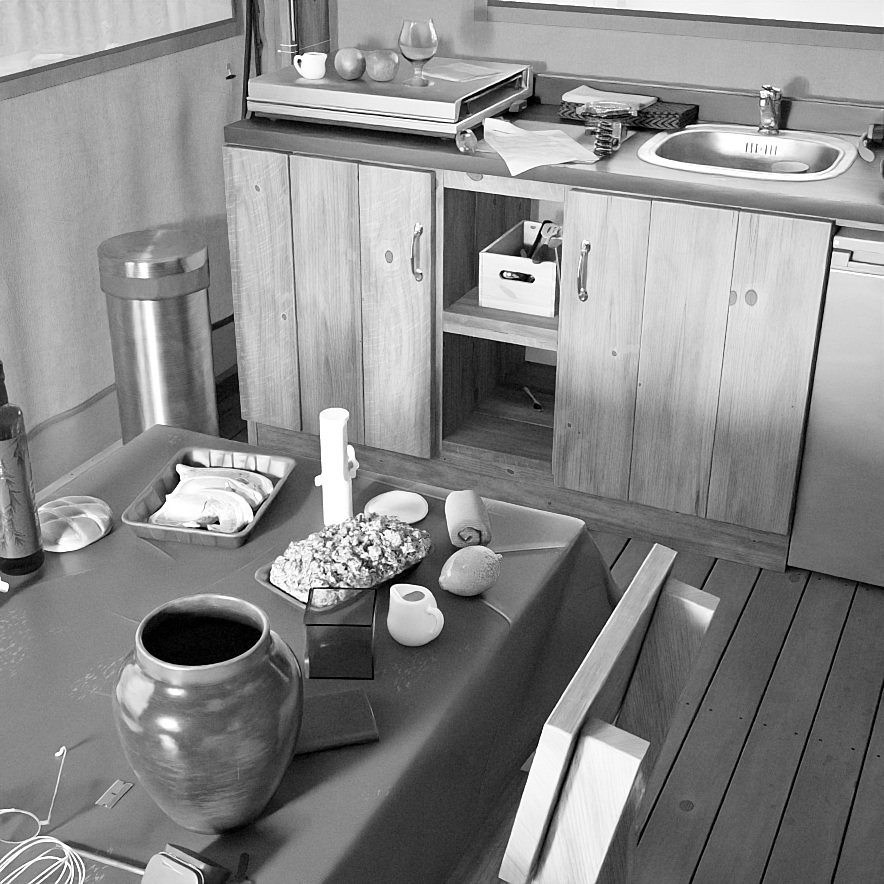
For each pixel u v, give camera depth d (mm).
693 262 2878
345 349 3375
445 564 1639
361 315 3315
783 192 2743
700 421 3028
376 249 3212
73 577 1688
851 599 3039
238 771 1200
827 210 2713
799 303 2814
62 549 1734
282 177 3243
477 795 1596
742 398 2960
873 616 2974
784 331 2854
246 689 1192
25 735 1407
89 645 1555
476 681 1505
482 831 1713
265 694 1201
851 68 3240
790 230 2758
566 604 1797
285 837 1269
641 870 2273
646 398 3064
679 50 3402
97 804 1312
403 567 1654
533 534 1787
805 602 3025
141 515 1804
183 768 1187
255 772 1213
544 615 1696
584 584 1819
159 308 3242
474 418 3521
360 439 3474
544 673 1772
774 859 2297
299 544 1654
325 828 1279
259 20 3865
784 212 2780
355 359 3374
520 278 3226
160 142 3542
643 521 3243
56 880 1220
